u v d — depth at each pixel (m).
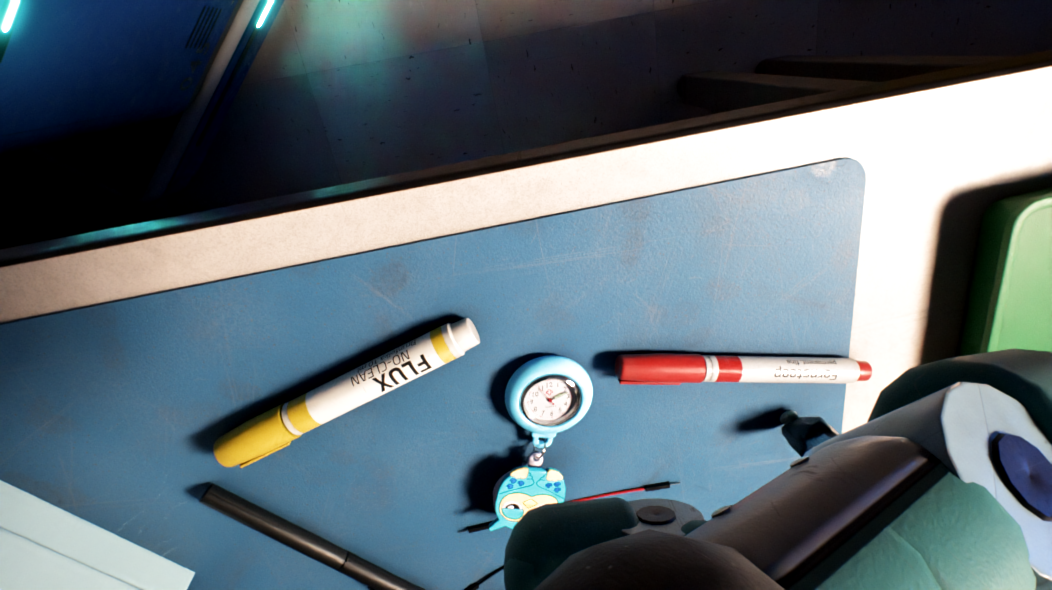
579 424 0.281
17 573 0.230
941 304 0.283
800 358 0.274
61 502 0.260
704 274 0.255
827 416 0.302
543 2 0.922
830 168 0.241
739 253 0.253
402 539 0.298
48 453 0.248
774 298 0.265
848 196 0.248
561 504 0.101
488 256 0.237
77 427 0.245
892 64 0.678
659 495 0.310
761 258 0.255
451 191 0.225
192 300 0.228
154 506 0.268
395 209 0.226
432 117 0.974
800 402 0.295
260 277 0.228
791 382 0.273
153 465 0.258
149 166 0.780
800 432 0.279
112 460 0.254
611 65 0.977
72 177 0.937
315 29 0.894
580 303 0.253
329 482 0.276
